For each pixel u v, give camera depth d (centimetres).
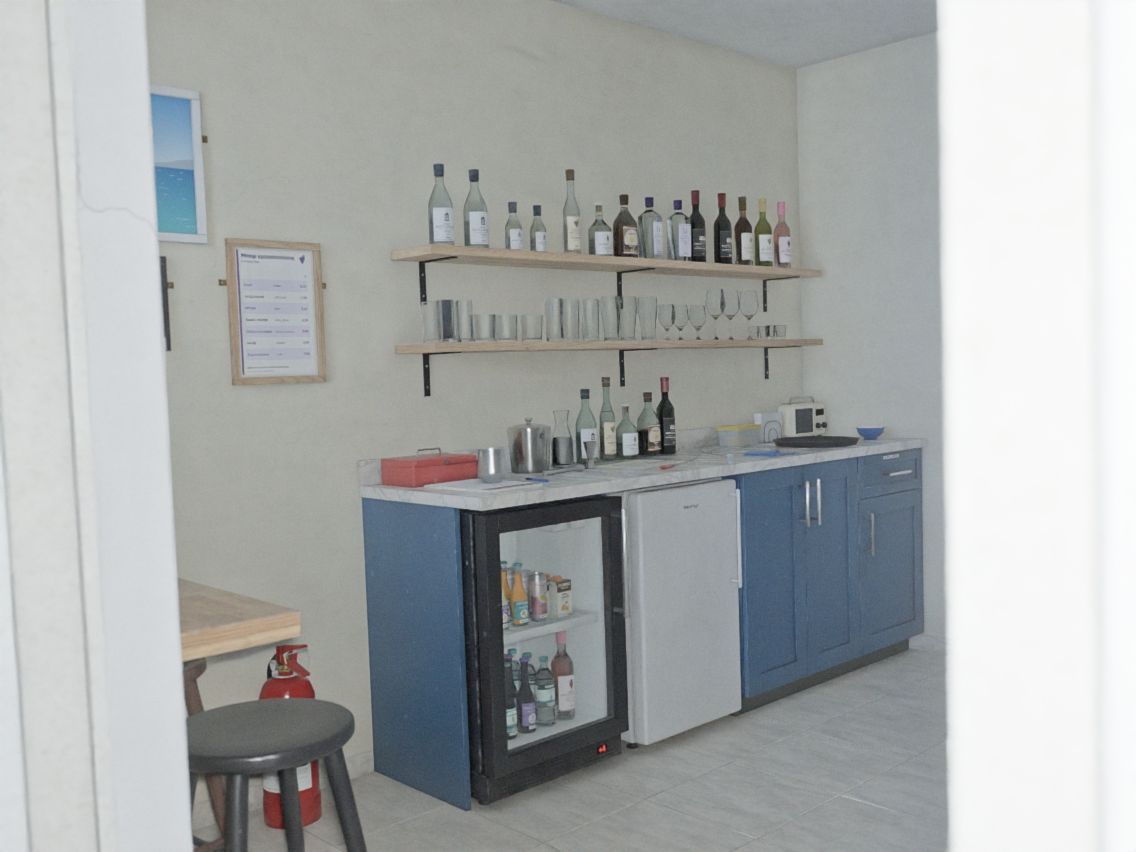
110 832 103.3
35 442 99.4
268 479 321.8
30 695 99.5
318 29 330.1
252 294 316.0
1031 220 29.5
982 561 31.1
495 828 301.7
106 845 103.1
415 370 357.0
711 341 425.6
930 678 428.9
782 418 479.4
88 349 107.3
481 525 304.7
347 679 341.7
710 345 425.2
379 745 345.4
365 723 346.5
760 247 461.1
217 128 308.8
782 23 430.3
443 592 314.8
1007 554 30.6
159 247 298.1
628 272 417.7
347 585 341.0
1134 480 25.6
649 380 434.3
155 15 296.0
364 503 342.5
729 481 377.9
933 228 454.3
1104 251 25.9
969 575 31.4
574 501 331.7
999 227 30.1
